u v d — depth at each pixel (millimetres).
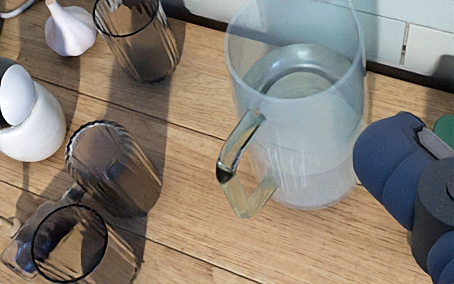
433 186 101
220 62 676
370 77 639
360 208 584
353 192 591
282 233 586
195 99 662
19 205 644
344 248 571
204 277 581
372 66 672
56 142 636
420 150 107
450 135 487
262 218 595
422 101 618
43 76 707
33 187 650
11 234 602
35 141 610
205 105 657
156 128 655
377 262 561
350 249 569
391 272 555
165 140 647
